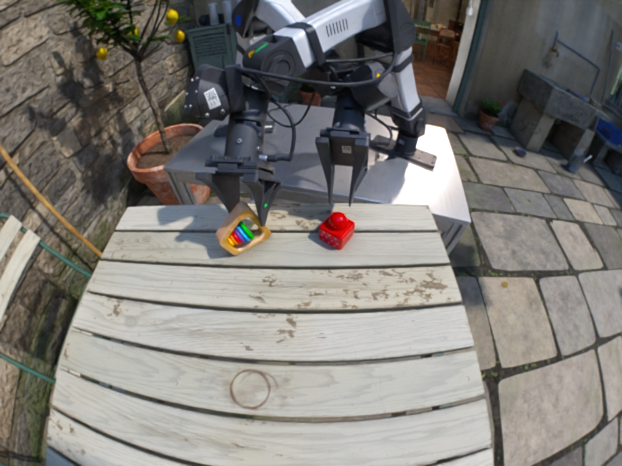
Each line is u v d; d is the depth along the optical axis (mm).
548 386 741
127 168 1445
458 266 1222
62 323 898
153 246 440
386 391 285
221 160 312
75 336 309
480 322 1010
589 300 986
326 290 386
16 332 598
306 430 256
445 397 271
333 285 392
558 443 533
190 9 1713
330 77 384
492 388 802
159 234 459
